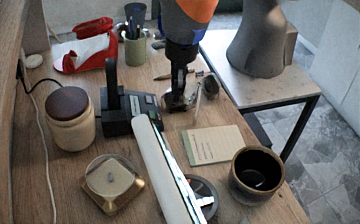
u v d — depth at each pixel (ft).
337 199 4.530
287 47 3.340
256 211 1.848
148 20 8.802
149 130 1.038
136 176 1.900
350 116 5.729
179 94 2.202
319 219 4.239
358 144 5.565
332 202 4.486
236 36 3.346
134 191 1.825
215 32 3.974
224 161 2.139
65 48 3.128
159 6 8.684
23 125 2.238
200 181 1.953
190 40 1.900
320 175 4.939
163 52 3.175
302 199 4.549
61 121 1.838
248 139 2.336
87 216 1.728
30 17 2.734
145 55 2.954
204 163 2.103
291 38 3.285
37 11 2.726
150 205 1.842
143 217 1.771
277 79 3.284
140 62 2.933
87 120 1.957
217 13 9.568
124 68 2.913
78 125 1.907
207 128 2.361
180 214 0.805
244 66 3.275
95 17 8.124
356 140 5.654
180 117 2.468
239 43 3.272
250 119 4.455
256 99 2.989
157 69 2.938
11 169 1.921
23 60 2.333
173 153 2.183
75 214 1.726
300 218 1.803
